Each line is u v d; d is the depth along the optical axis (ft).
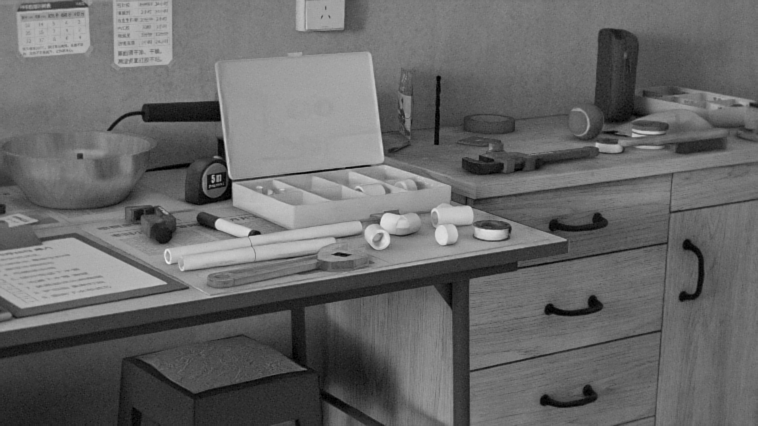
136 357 7.922
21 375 8.028
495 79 9.438
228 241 6.397
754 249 8.989
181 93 8.216
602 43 9.582
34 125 7.775
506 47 9.434
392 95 9.016
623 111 9.475
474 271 6.717
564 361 8.287
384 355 8.545
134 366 7.833
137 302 5.726
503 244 6.693
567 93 9.802
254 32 8.393
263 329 8.843
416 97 9.120
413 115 9.135
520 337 8.063
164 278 6.022
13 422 8.059
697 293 8.595
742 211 8.858
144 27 8.006
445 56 9.179
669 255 8.584
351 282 6.162
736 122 9.436
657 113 9.147
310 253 6.431
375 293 6.429
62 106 7.840
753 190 8.874
